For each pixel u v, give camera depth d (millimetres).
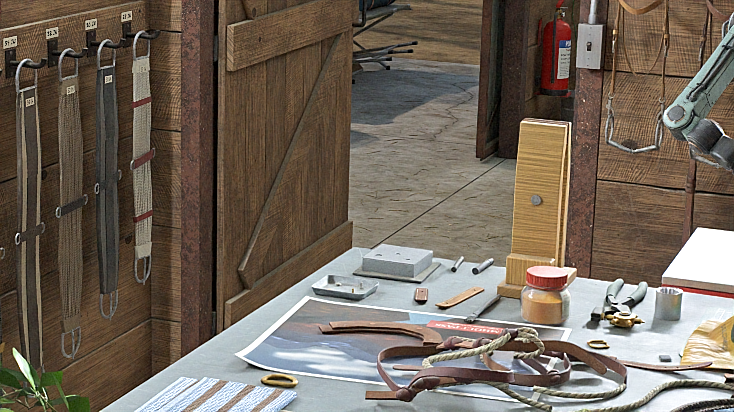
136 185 4385
